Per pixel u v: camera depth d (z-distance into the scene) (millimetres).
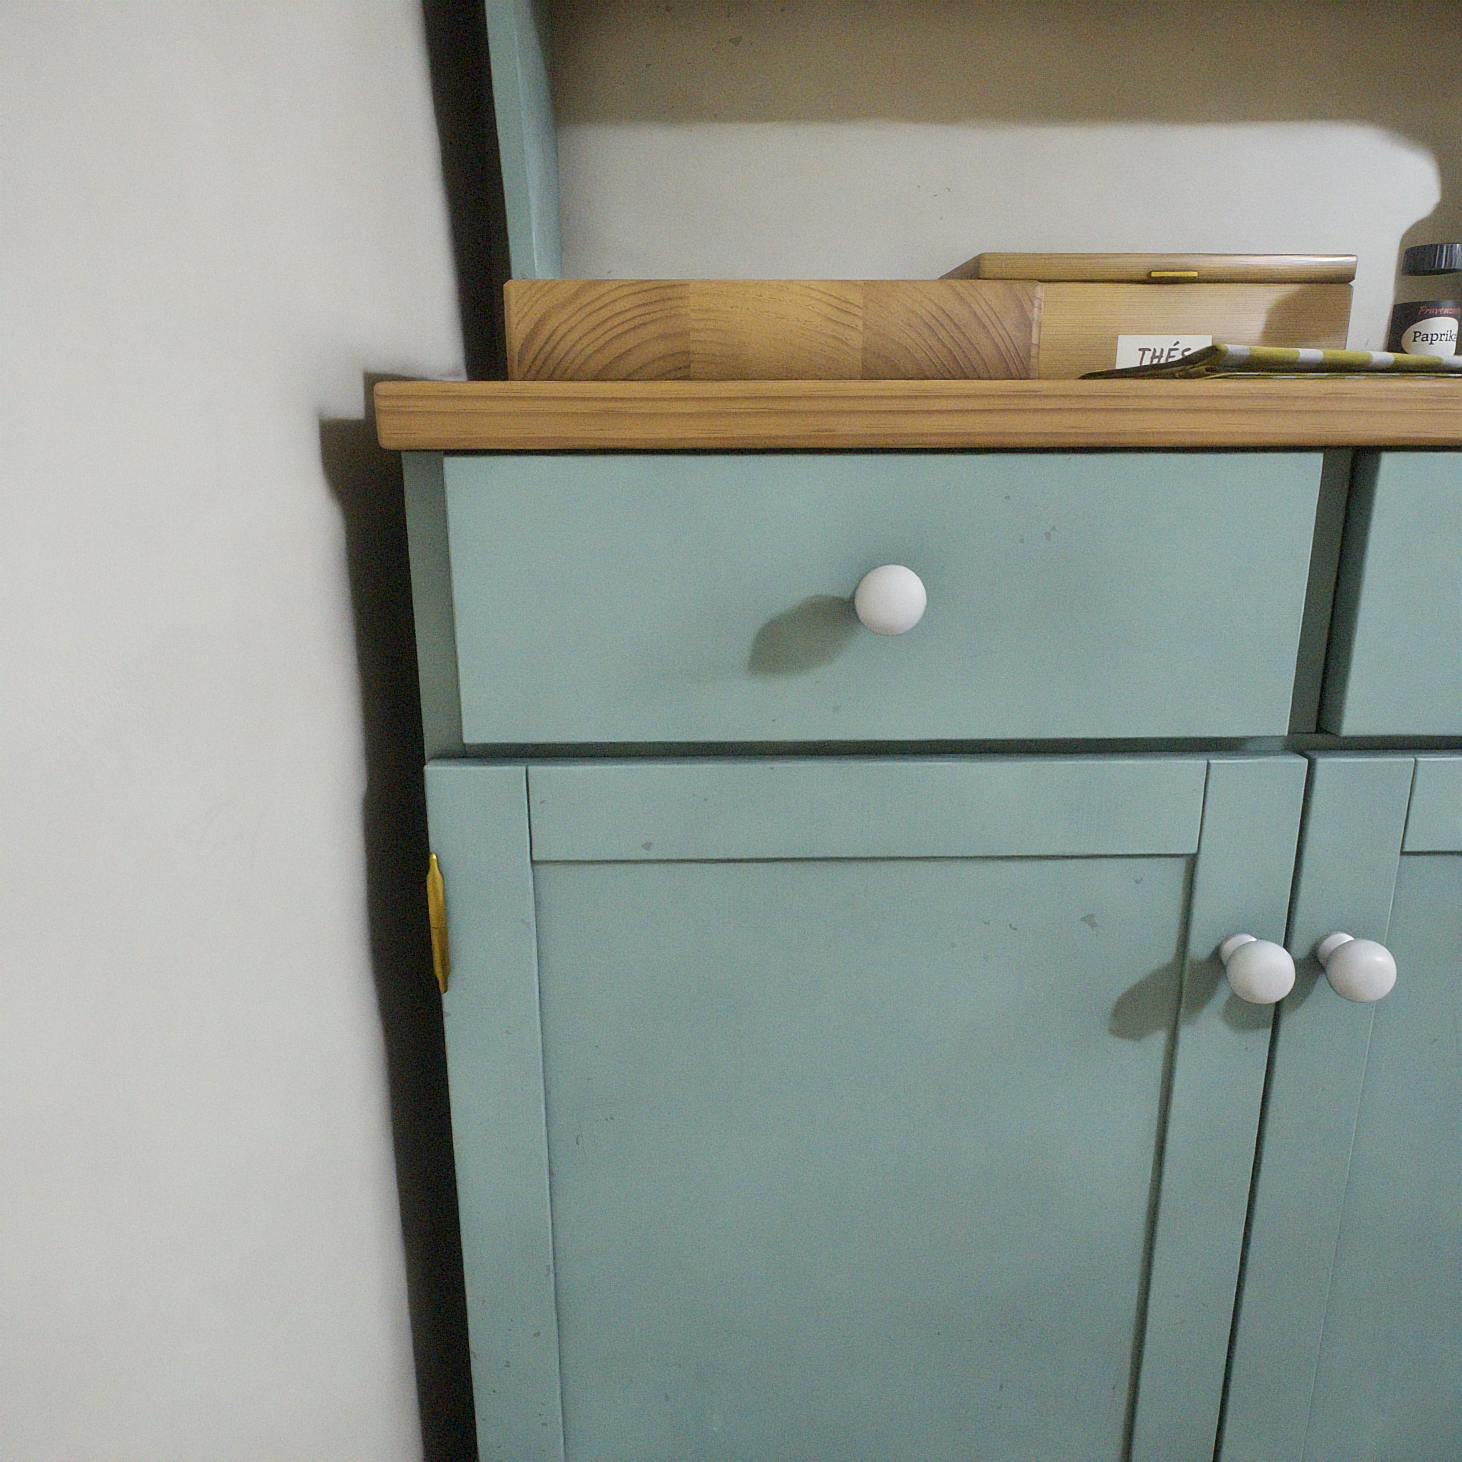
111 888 319
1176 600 504
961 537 495
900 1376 617
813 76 823
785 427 475
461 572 494
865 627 505
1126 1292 605
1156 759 523
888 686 512
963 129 834
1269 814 530
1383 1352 619
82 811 304
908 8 813
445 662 521
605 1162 577
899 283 500
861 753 537
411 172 646
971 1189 586
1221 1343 610
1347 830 533
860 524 492
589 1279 596
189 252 370
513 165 697
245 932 409
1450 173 849
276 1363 434
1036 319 506
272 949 434
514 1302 594
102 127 317
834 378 509
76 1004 301
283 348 450
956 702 515
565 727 514
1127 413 477
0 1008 269
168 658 353
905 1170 582
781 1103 570
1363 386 476
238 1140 402
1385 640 511
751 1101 569
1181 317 695
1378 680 516
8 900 272
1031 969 553
